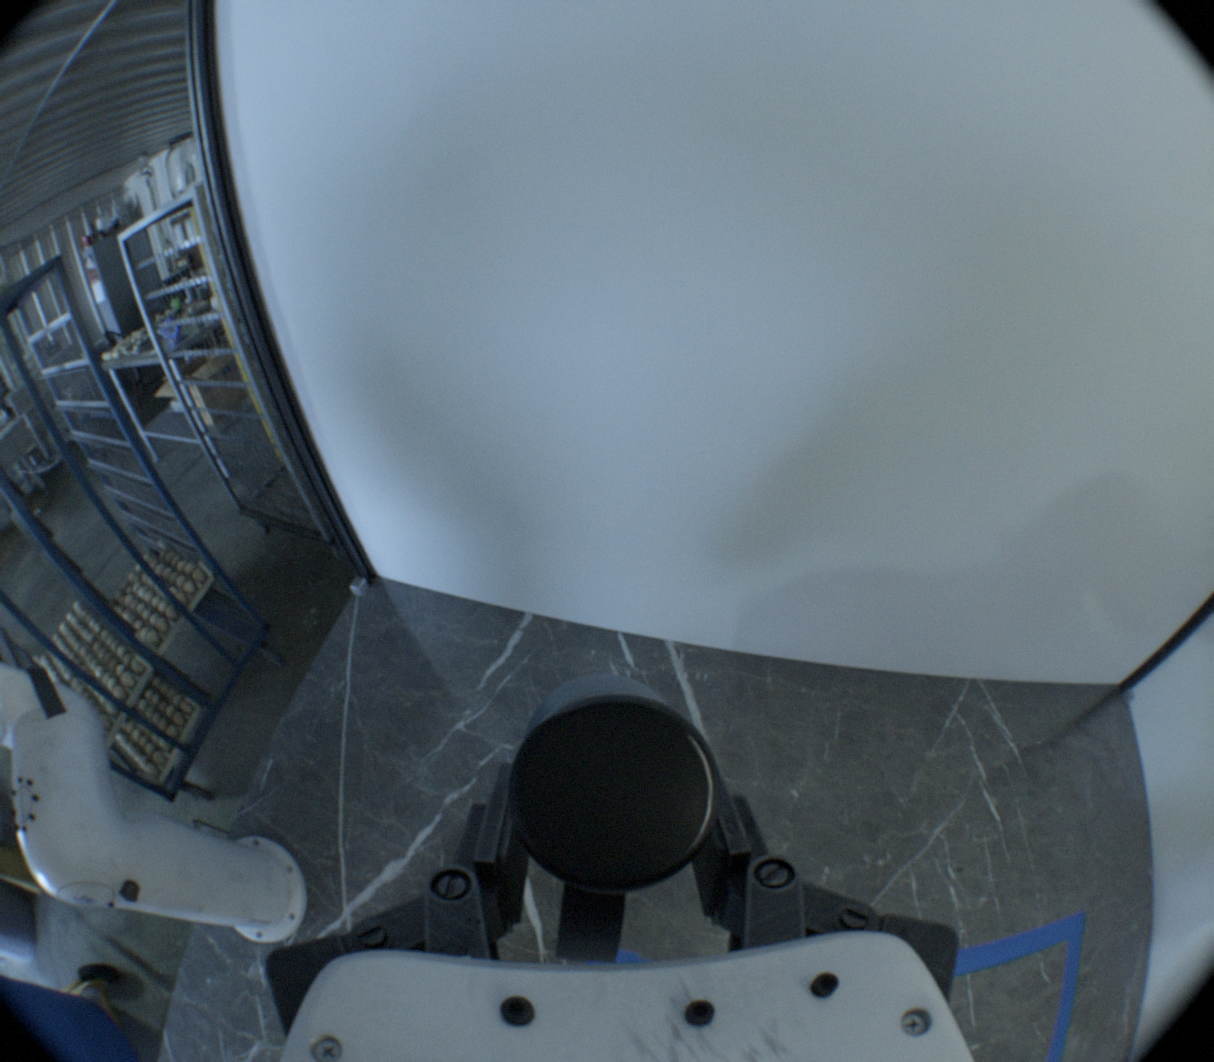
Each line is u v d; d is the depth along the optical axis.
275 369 0.388
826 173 0.200
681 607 0.512
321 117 0.216
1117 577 0.309
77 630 0.877
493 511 0.472
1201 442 0.172
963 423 0.279
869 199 0.202
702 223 0.244
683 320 0.293
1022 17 0.068
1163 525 0.244
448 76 0.196
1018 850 0.314
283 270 0.316
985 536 0.340
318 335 0.361
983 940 0.250
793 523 0.391
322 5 0.146
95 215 2.364
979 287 0.211
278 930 0.282
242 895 0.248
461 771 0.448
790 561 0.424
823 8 0.125
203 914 0.200
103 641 0.887
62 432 2.108
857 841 0.374
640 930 0.332
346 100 0.207
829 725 0.475
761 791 0.428
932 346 0.251
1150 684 0.357
